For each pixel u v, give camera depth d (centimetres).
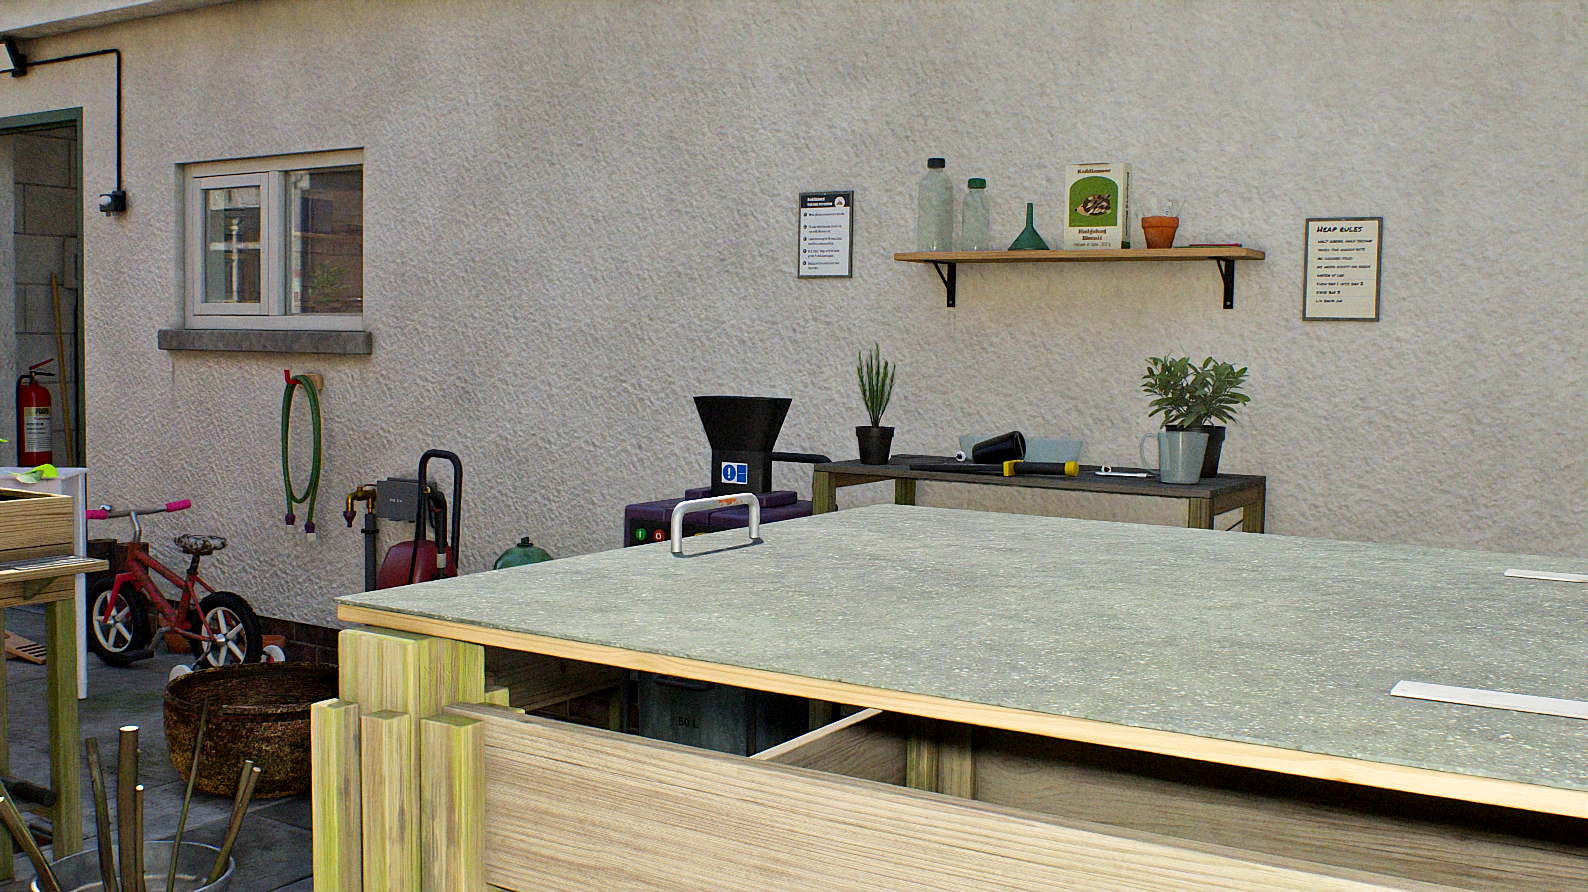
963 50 371.3
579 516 444.0
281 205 515.0
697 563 120.9
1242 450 340.1
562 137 440.2
